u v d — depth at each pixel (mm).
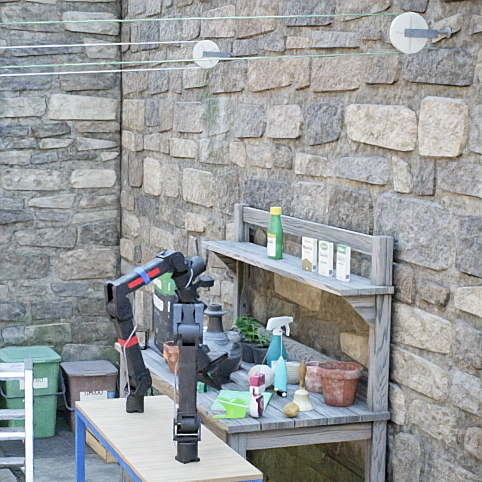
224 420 3678
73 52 6639
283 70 4555
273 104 4686
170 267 3926
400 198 3733
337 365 3956
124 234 6824
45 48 6579
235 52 5025
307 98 4381
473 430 3372
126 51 6638
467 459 3428
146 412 3933
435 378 3561
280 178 4647
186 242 5750
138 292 6566
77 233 6796
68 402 6602
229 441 3661
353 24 4009
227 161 5186
